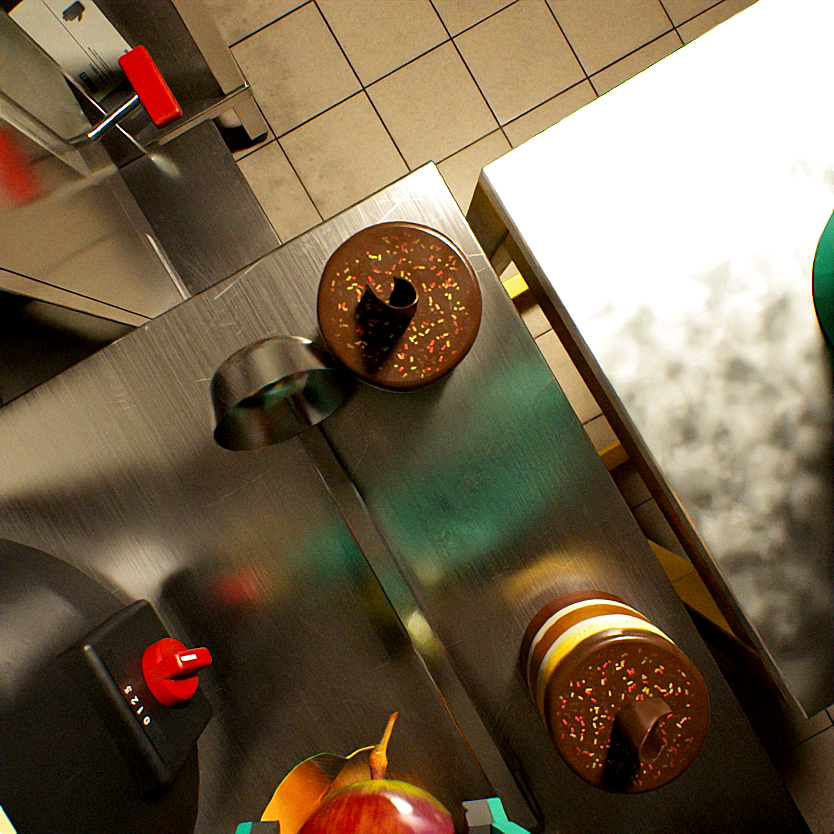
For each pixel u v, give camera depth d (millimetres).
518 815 349
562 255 368
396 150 1215
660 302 370
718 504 374
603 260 368
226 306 377
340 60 1208
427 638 360
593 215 367
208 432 379
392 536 383
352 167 1215
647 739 301
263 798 387
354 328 304
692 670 313
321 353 325
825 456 374
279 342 314
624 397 371
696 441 372
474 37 1211
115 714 283
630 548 386
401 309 275
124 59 621
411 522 383
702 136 367
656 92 366
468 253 379
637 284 369
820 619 377
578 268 368
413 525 383
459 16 1209
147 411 378
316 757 265
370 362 305
